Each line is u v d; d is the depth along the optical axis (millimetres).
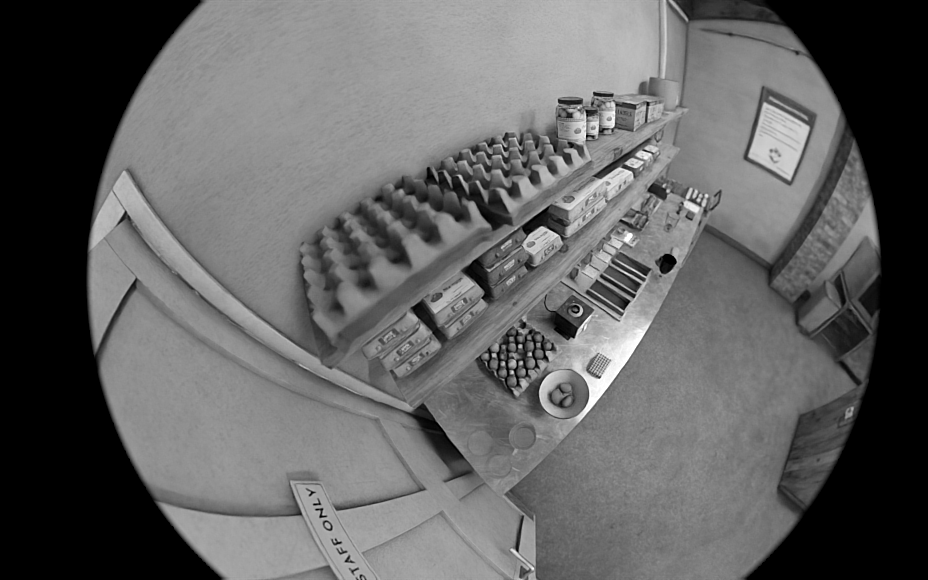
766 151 1123
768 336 1298
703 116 1548
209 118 164
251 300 377
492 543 496
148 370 93
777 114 781
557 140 487
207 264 272
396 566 222
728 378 1274
